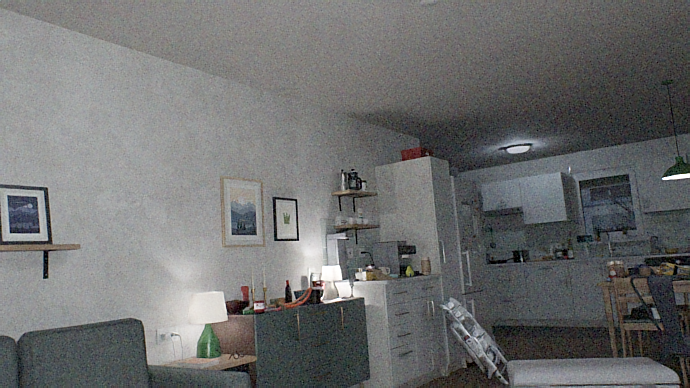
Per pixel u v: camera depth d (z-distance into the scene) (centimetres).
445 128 584.3
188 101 358.0
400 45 351.0
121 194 309.4
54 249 265.6
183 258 337.6
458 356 491.6
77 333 246.8
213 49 336.7
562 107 533.2
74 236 284.4
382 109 494.4
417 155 515.3
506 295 776.3
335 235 446.3
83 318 282.5
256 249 389.7
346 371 387.6
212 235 358.7
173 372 264.2
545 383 280.7
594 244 766.2
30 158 272.1
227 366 294.6
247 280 378.5
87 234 290.2
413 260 503.9
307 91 429.0
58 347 238.0
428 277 466.0
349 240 484.1
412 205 508.5
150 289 316.1
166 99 343.9
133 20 292.5
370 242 511.4
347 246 480.4
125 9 280.1
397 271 481.4
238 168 386.3
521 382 282.9
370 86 427.8
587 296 712.4
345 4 290.7
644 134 693.8
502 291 780.1
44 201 271.8
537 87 462.3
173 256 331.9
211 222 359.6
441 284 485.5
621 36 363.9
